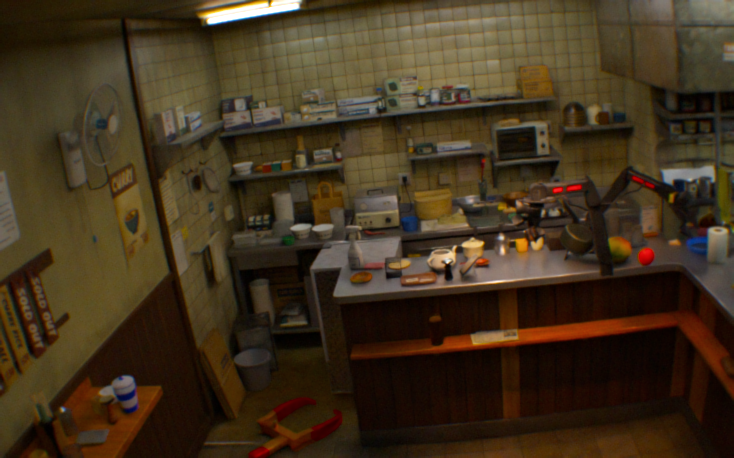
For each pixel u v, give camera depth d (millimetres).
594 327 2990
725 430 2553
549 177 4612
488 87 4443
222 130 4558
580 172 4581
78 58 2570
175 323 3421
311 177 4747
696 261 2762
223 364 3841
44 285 2218
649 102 3842
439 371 3203
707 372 2792
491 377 3194
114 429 2125
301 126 4632
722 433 2588
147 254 3164
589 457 2998
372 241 4007
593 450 3045
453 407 3265
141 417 2203
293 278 4773
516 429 3281
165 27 3587
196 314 3745
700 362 2885
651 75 2884
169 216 3478
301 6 3481
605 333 2938
